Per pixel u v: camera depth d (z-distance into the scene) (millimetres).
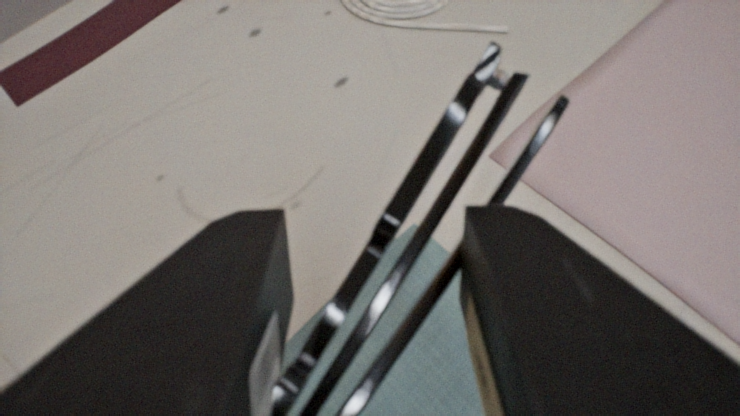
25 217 364
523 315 83
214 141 380
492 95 375
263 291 93
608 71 373
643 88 363
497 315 86
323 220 339
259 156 370
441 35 409
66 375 75
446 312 300
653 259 303
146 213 356
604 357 75
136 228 351
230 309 86
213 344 79
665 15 393
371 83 392
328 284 318
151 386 72
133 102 407
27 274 342
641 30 388
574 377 71
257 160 368
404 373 286
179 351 78
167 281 94
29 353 315
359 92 389
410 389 281
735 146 333
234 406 73
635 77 368
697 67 367
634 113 353
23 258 348
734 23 383
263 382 90
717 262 298
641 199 322
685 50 375
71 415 68
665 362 74
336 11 434
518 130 356
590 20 401
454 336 293
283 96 395
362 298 309
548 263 95
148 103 405
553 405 67
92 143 391
